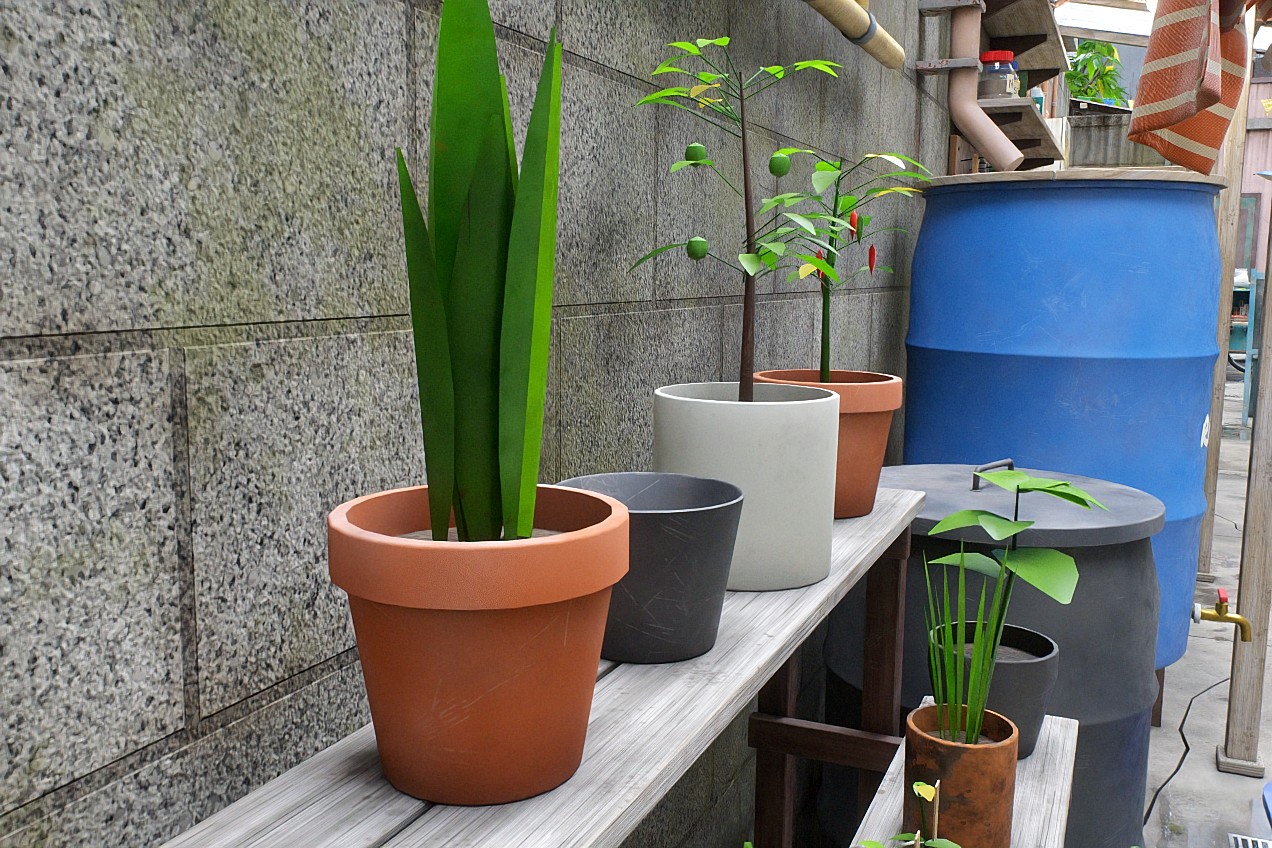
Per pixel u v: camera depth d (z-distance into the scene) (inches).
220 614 23.73
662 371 45.37
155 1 21.16
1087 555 57.15
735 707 28.13
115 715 21.38
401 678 21.34
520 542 20.49
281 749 25.77
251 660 24.68
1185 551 77.64
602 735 25.27
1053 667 47.07
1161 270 72.97
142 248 21.25
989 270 75.74
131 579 21.52
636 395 43.12
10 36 18.51
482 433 22.44
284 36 24.36
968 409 77.77
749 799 60.63
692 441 36.48
